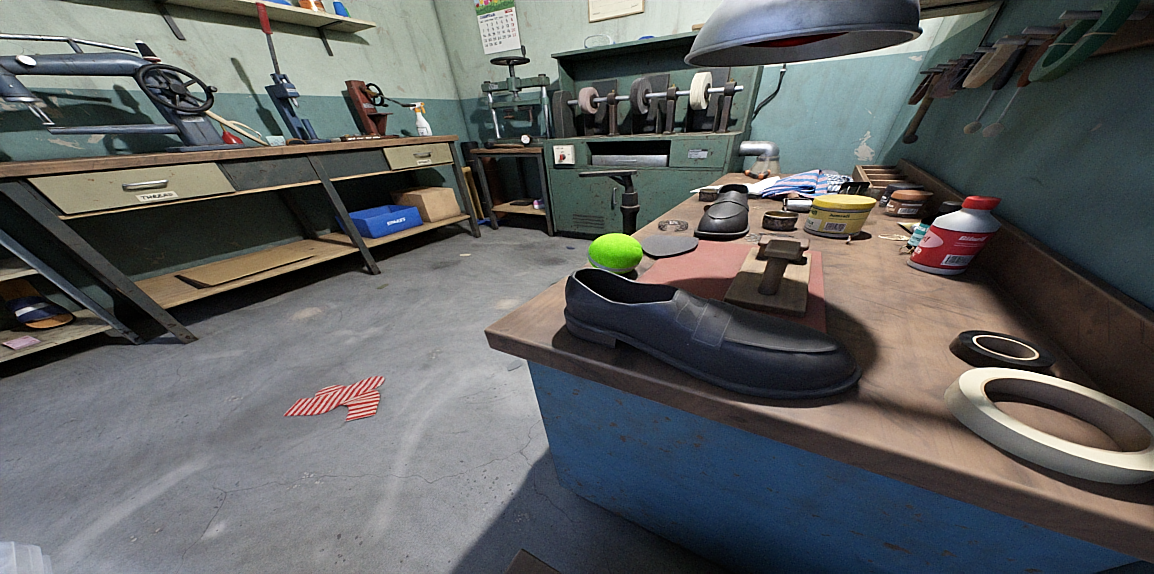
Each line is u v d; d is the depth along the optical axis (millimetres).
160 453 902
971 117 788
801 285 461
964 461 239
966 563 310
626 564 628
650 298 387
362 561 652
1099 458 216
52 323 1312
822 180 958
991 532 276
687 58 358
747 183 1218
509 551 656
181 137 1320
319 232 2129
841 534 371
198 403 1068
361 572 636
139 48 1193
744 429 311
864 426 270
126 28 1356
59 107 1286
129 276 1547
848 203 629
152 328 1520
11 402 1114
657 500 540
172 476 838
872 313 418
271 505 760
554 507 727
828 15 269
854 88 1612
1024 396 289
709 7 1675
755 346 295
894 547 343
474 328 1393
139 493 801
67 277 1411
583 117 2193
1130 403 267
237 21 1593
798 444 290
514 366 1157
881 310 423
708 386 318
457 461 839
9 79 995
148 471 854
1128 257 328
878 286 480
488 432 914
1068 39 419
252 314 1597
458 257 2175
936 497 280
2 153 1222
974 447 249
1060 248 411
